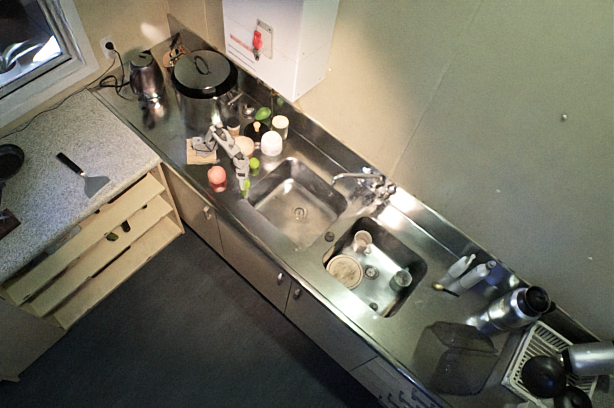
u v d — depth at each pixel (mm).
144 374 2241
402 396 1852
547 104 1102
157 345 2327
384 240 1932
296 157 2004
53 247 1885
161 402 2181
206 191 1855
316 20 1326
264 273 2067
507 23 1034
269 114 2072
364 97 1598
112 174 1831
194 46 2222
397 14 1247
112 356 2265
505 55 1096
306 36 1345
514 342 1666
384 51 1380
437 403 1522
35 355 2129
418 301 1712
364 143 1788
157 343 2332
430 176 1635
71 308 2310
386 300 1878
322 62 1565
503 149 1306
